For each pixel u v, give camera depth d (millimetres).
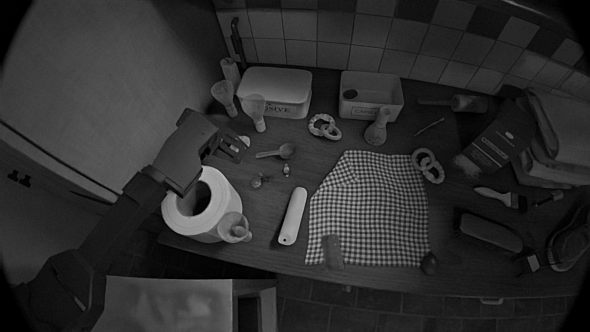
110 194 393
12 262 699
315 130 629
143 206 270
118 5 323
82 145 318
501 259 465
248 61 791
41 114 241
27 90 213
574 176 458
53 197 939
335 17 593
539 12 261
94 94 325
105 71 336
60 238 983
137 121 435
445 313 1142
